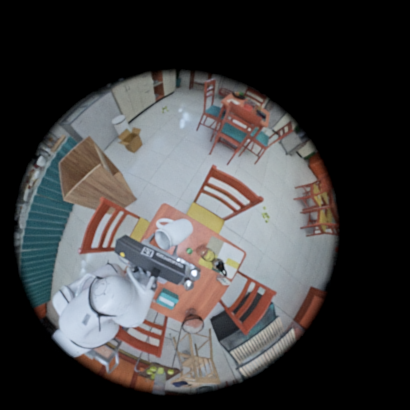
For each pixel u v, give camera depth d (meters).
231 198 0.646
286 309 1.308
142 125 1.460
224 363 1.250
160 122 1.464
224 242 0.620
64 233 1.366
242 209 0.649
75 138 0.968
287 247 1.367
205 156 1.426
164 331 0.656
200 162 1.420
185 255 0.617
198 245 0.620
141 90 0.964
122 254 0.140
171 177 1.406
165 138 1.441
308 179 1.445
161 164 1.417
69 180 0.690
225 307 0.743
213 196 0.731
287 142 1.262
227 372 1.224
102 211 0.521
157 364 0.525
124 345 1.277
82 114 0.636
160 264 0.133
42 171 0.646
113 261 1.352
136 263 0.141
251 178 1.415
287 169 1.441
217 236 0.622
